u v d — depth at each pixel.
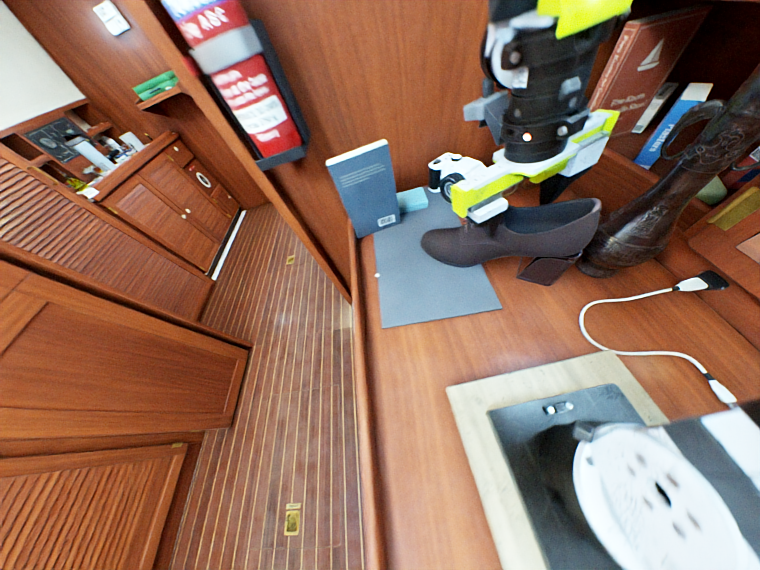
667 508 0.090
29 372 0.528
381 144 0.326
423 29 0.311
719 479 0.072
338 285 0.816
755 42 0.279
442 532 0.199
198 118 1.707
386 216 0.440
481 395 0.242
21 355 0.521
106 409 0.657
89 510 0.650
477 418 0.231
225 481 0.944
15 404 0.495
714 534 0.072
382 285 0.382
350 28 0.302
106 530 0.672
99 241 1.106
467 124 0.430
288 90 0.330
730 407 0.193
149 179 1.473
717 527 0.071
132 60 1.379
